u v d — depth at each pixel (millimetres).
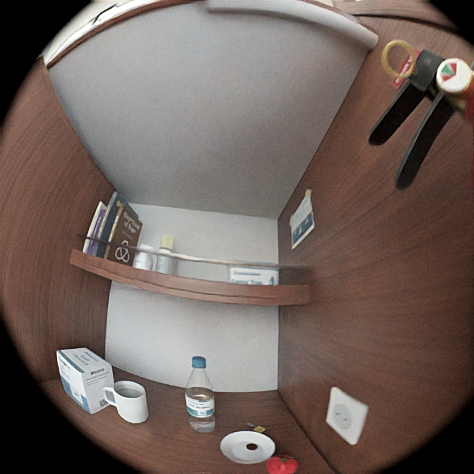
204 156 402
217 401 286
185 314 472
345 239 245
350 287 213
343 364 170
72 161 218
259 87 239
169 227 604
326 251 301
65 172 201
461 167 61
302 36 141
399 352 94
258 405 284
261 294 317
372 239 184
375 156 180
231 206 641
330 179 308
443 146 77
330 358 206
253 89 243
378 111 159
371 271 176
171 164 419
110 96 186
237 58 184
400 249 136
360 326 169
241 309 527
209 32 132
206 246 608
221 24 122
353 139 228
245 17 113
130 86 186
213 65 192
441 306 70
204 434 135
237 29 133
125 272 275
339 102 250
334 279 259
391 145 148
